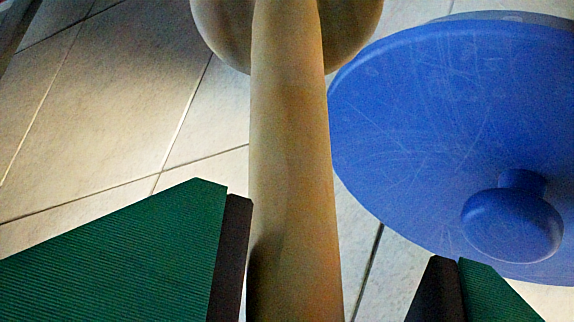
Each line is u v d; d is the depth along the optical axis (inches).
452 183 14.98
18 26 62.45
